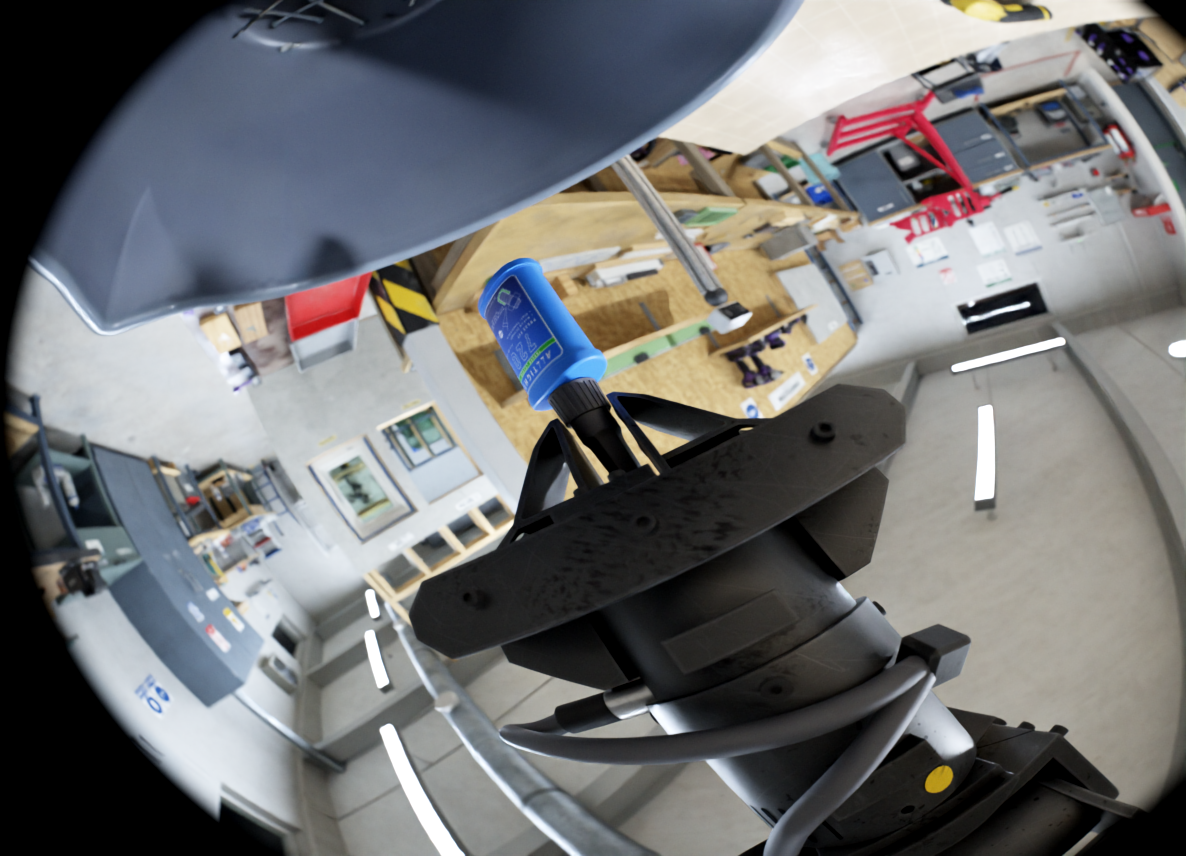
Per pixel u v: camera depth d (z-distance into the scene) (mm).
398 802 842
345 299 1028
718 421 122
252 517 2721
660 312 1755
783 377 2280
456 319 1138
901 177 3463
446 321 1114
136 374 785
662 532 70
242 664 1044
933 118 2478
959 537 1829
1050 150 2244
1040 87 1619
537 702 1799
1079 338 3057
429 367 1024
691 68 144
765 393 2114
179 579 1015
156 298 70
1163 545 829
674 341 1381
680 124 562
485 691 2009
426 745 1436
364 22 100
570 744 55
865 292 4518
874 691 51
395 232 189
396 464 2364
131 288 55
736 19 103
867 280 4386
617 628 82
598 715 73
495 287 150
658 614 76
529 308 141
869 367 4995
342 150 156
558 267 1203
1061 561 1226
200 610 1036
